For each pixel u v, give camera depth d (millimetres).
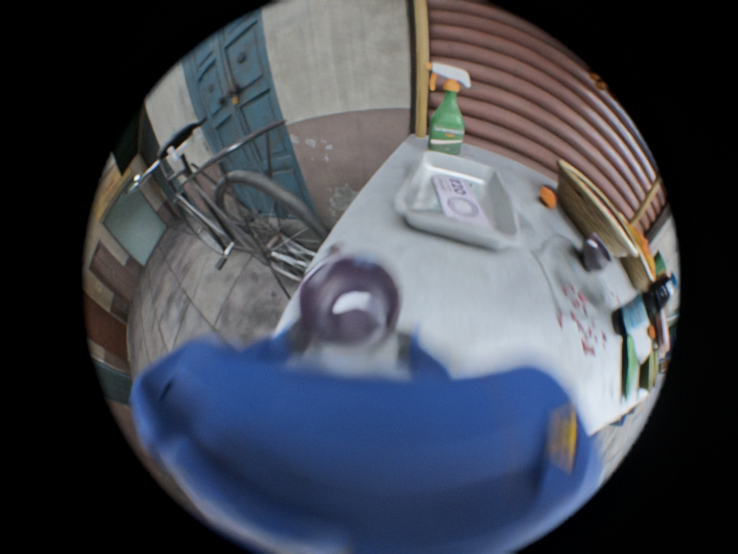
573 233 191
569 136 180
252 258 1077
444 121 244
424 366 66
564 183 180
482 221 185
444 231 170
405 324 138
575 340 107
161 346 679
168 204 1605
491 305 141
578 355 97
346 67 247
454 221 146
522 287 147
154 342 681
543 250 170
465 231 157
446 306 144
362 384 51
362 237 187
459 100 313
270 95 373
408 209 155
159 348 663
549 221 203
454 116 231
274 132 577
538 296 140
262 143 640
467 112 338
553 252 168
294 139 543
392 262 169
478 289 149
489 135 376
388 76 270
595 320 110
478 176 241
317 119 451
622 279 126
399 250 176
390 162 288
